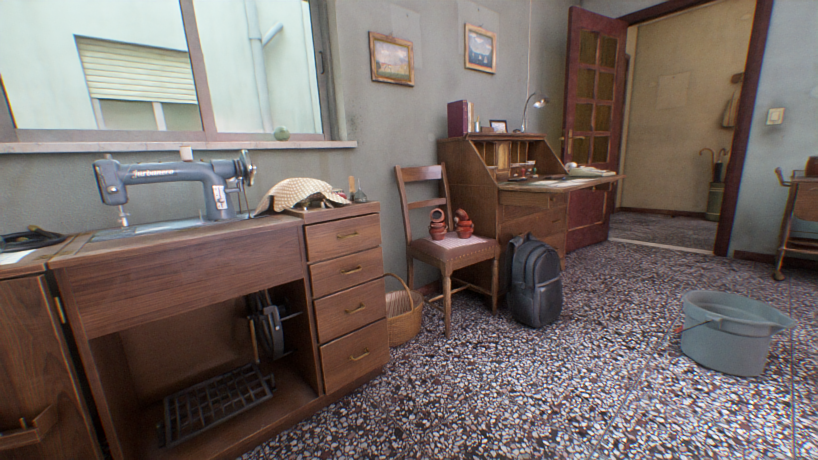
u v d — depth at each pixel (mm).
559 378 1277
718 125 3681
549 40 2732
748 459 911
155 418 1083
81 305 702
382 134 1735
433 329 1693
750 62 2252
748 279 2100
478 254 1628
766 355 1216
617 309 1800
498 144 2123
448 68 1993
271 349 1130
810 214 1878
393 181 1829
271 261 962
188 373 1222
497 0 2212
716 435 991
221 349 1288
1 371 641
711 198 3685
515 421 1083
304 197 1197
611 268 2422
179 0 1184
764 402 1107
